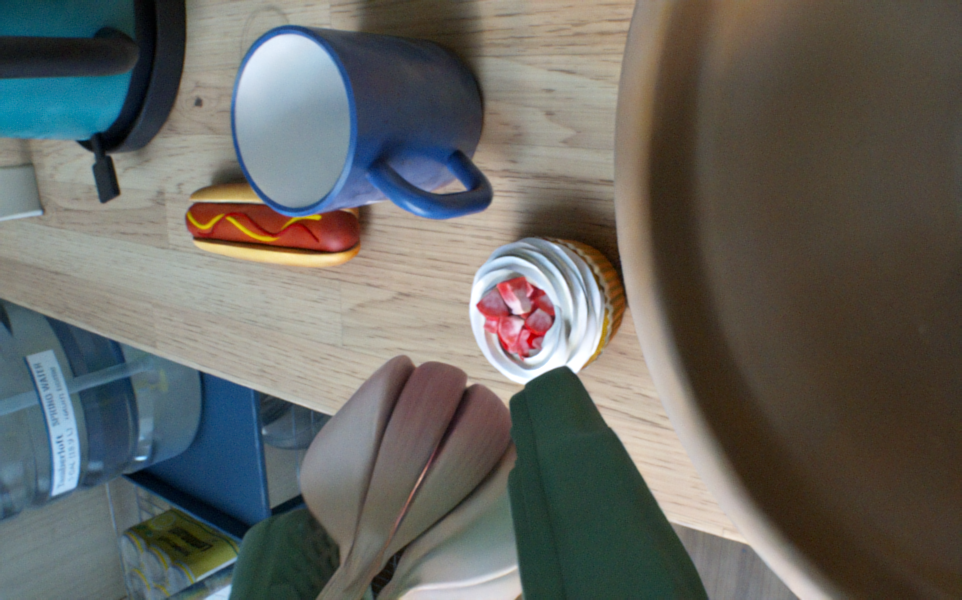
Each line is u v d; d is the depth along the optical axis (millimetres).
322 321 484
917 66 247
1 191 647
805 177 248
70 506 1239
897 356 253
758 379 235
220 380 980
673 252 222
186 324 573
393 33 405
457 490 131
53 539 1217
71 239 654
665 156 216
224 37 482
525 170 378
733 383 232
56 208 660
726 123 228
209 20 488
